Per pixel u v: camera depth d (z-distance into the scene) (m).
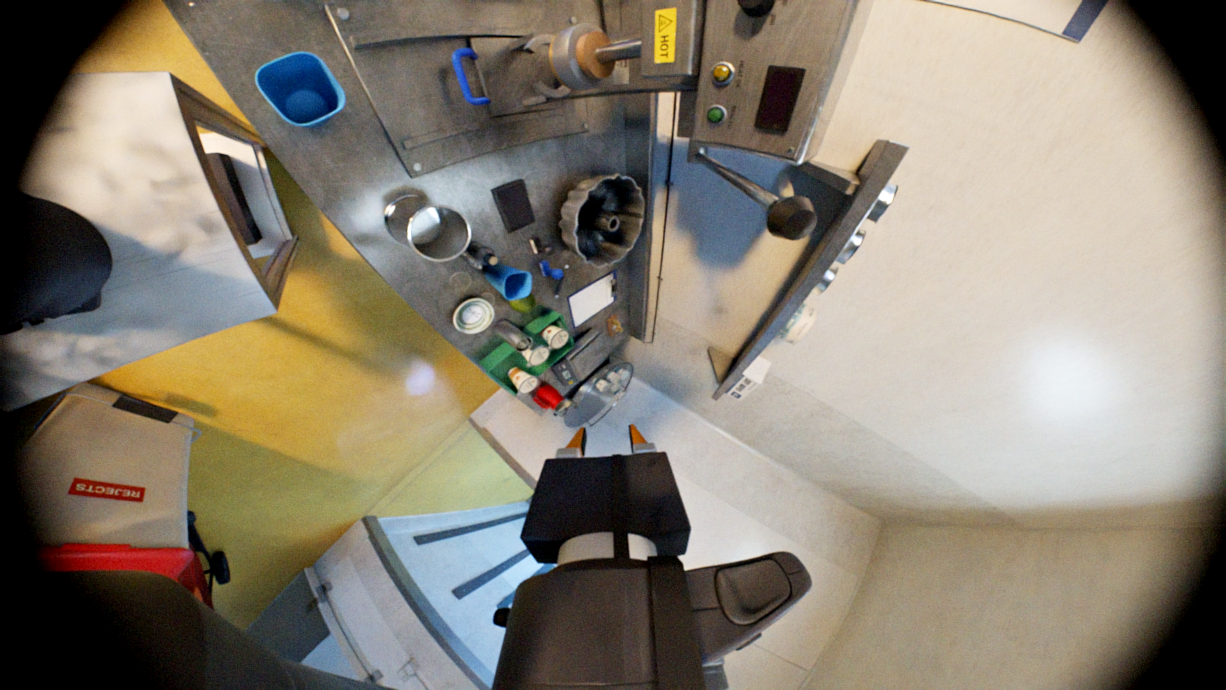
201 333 0.147
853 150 0.296
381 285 0.826
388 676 0.568
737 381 0.854
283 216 0.373
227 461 0.447
